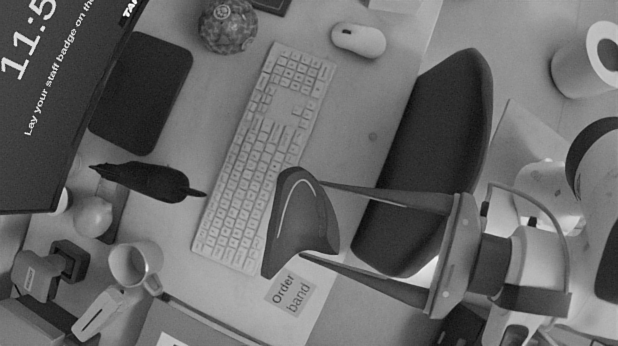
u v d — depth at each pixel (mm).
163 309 640
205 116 720
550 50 1520
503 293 279
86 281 692
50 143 495
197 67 729
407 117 787
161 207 706
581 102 1499
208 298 691
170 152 715
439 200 326
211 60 730
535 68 1511
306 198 370
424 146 645
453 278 304
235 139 699
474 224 307
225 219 693
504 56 1515
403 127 800
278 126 701
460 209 314
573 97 1442
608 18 1539
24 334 552
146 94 708
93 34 494
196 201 707
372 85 725
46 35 397
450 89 586
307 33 734
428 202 329
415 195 335
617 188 222
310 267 696
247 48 732
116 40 561
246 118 703
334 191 708
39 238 699
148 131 702
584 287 244
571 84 1367
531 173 758
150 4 742
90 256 695
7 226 679
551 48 1521
